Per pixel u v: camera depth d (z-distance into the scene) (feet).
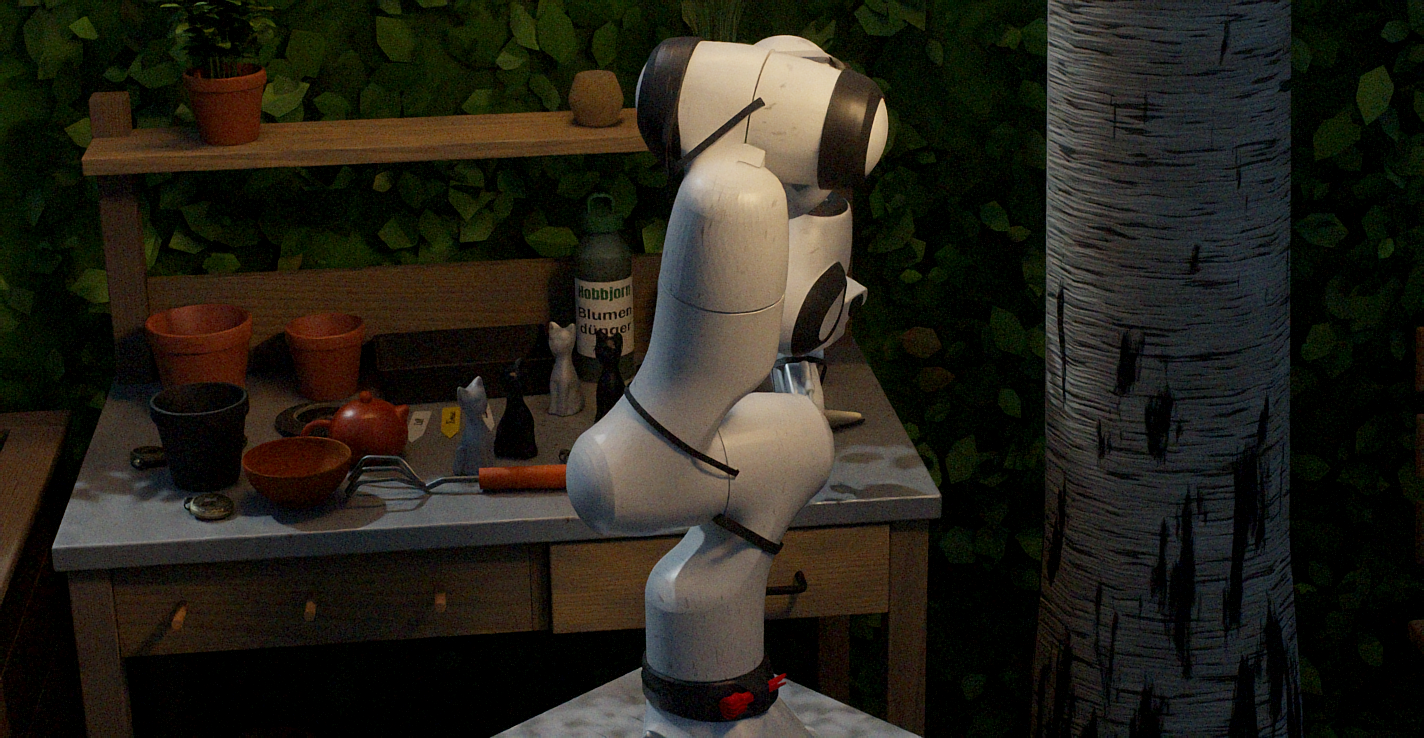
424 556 8.335
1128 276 8.411
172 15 8.918
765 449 6.751
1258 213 8.363
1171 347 8.456
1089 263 8.503
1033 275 10.481
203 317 9.423
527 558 8.383
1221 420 8.577
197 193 10.039
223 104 9.033
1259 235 8.397
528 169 10.120
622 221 10.150
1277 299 8.580
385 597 8.371
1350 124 10.295
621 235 10.322
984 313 10.646
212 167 9.030
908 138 10.273
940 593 11.106
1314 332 10.663
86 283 10.075
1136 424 8.612
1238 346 8.496
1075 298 8.601
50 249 10.010
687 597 6.838
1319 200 10.646
